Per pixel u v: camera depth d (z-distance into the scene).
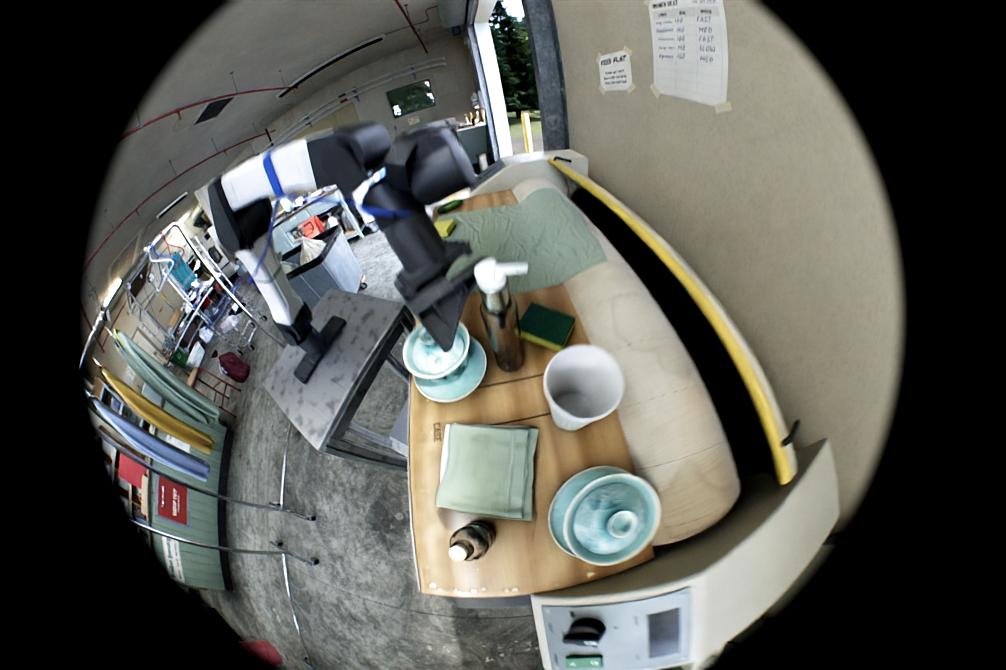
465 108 4.251
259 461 1.060
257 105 1.598
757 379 0.148
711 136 0.247
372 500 0.937
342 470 1.056
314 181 0.168
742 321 0.319
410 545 0.769
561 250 0.474
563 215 0.534
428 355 0.286
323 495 0.940
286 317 0.352
